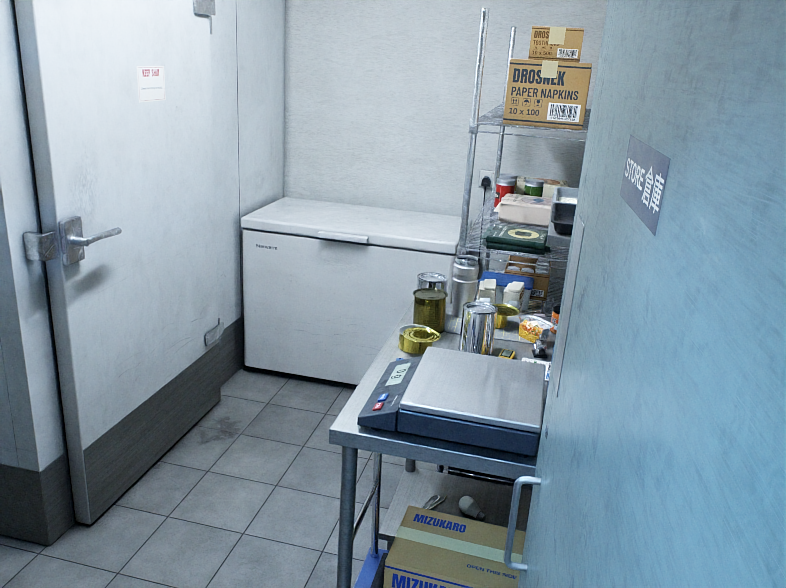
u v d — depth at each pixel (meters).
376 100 3.623
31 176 2.000
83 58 2.048
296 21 3.595
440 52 3.467
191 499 2.593
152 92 2.412
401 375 1.679
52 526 2.309
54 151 1.982
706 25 0.527
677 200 0.554
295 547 2.378
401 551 1.823
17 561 2.241
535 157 3.516
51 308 2.143
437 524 1.936
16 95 1.907
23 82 1.918
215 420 3.141
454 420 1.462
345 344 3.409
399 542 1.856
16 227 1.972
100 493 2.435
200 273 2.935
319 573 2.268
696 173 0.510
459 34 3.418
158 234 2.574
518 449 1.444
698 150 0.512
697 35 0.549
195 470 2.768
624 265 0.730
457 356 1.713
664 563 0.486
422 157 3.659
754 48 0.421
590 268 0.953
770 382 0.347
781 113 0.370
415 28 3.460
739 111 0.434
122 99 2.255
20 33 1.868
